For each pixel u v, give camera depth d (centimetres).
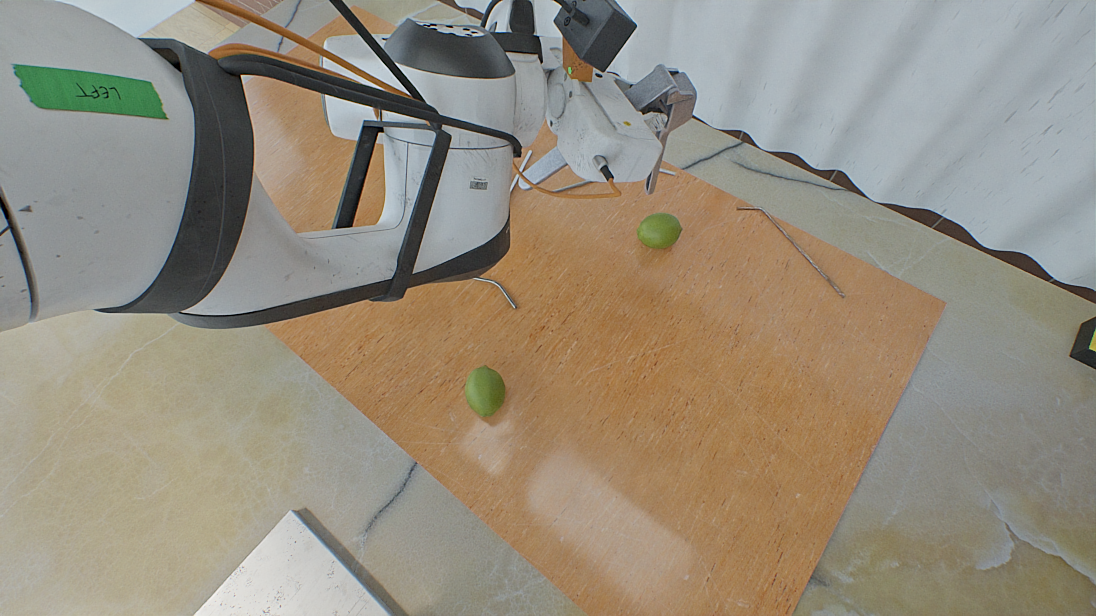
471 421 74.6
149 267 18.5
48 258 15.4
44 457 76.6
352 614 63.1
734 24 81.0
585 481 69.7
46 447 77.3
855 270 81.8
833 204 88.3
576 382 76.3
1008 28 60.2
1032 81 63.8
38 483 74.9
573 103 44.9
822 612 61.4
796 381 74.2
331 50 36.9
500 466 71.4
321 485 72.1
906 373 73.6
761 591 62.5
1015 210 75.9
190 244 19.0
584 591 63.7
